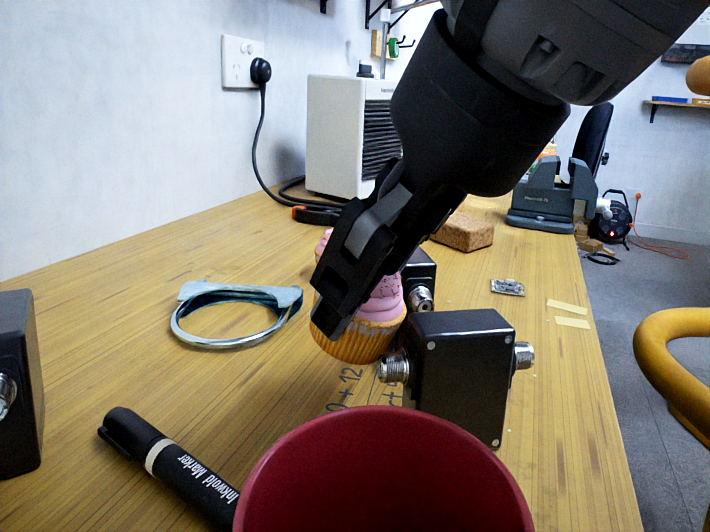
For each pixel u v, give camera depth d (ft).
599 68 0.553
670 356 3.815
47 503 0.790
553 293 1.760
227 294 1.535
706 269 10.206
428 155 0.687
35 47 1.565
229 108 2.584
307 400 1.085
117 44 1.862
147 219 2.118
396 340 1.242
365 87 2.636
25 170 1.582
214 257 1.863
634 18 0.508
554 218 2.571
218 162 2.549
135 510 0.789
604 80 0.570
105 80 1.830
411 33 5.872
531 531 0.409
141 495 0.817
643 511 4.092
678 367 3.656
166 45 2.102
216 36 2.412
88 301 1.456
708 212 11.763
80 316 1.368
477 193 0.710
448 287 1.745
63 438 0.927
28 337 0.834
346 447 0.550
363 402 1.092
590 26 0.514
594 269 9.718
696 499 4.255
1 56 1.470
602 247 10.968
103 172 1.870
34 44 1.561
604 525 0.823
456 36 0.603
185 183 2.324
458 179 0.690
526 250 2.213
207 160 2.460
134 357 1.197
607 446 1.010
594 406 1.137
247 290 1.533
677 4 0.507
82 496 0.807
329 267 0.763
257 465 0.457
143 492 0.823
